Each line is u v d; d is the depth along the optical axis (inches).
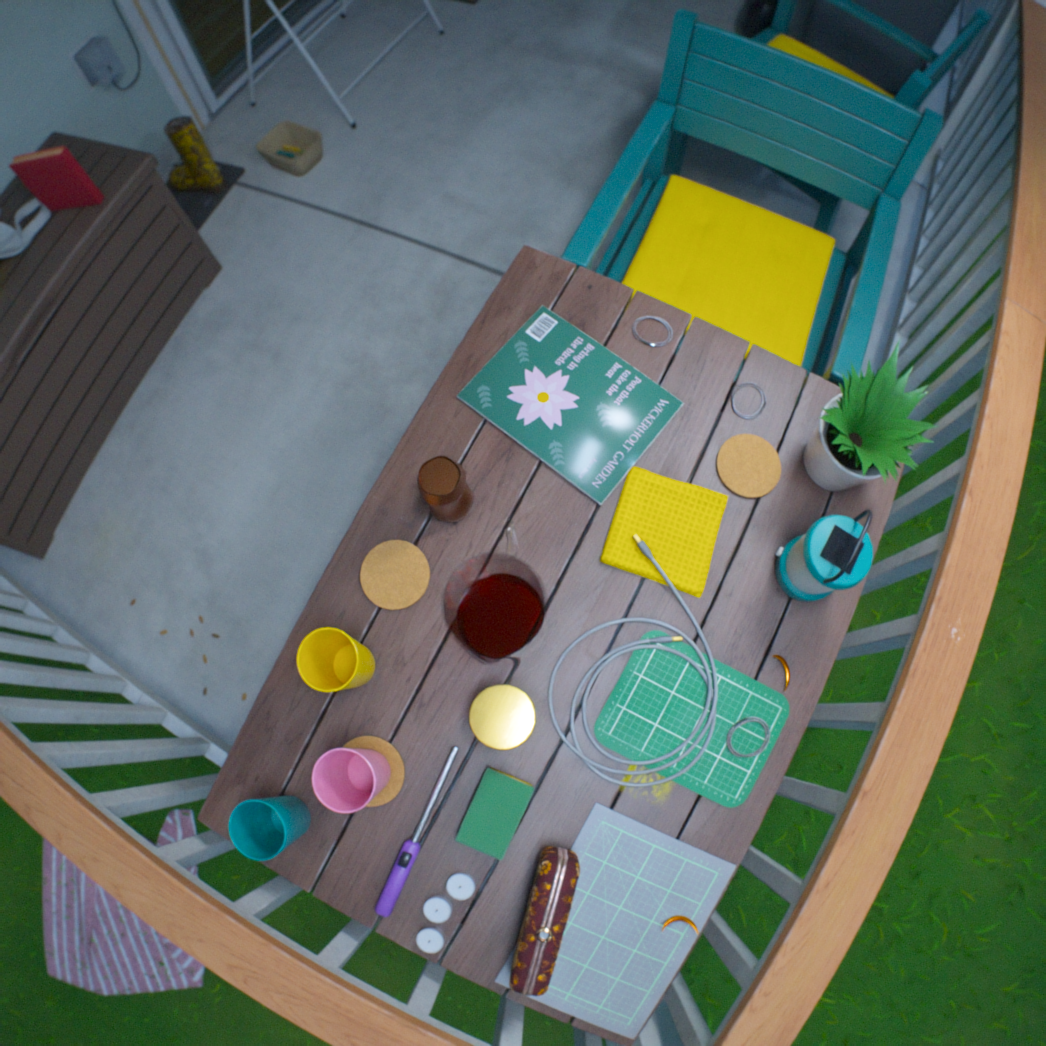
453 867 34.59
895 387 33.56
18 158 47.32
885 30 54.49
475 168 79.39
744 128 50.27
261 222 78.47
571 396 40.53
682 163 72.08
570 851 33.45
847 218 77.03
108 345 65.04
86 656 56.89
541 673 37.04
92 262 56.98
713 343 41.53
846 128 45.25
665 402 40.30
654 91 82.66
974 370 41.27
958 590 30.44
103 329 63.17
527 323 41.81
